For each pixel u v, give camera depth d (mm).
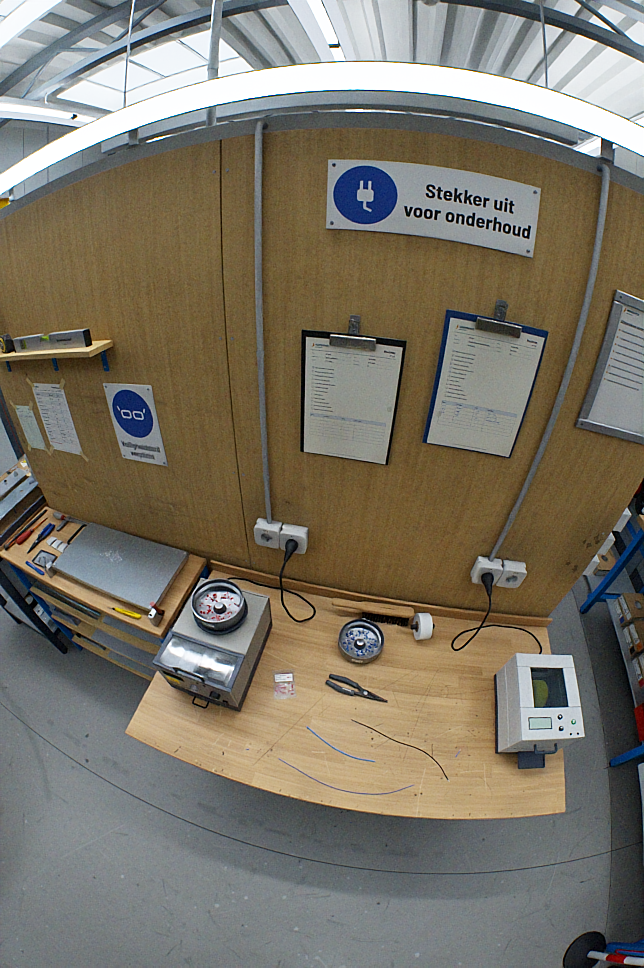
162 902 664
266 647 1049
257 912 693
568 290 534
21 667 1510
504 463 795
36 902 438
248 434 936
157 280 736
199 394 900
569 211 442
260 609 962
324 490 982
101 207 637
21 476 1542
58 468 1278
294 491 1011
